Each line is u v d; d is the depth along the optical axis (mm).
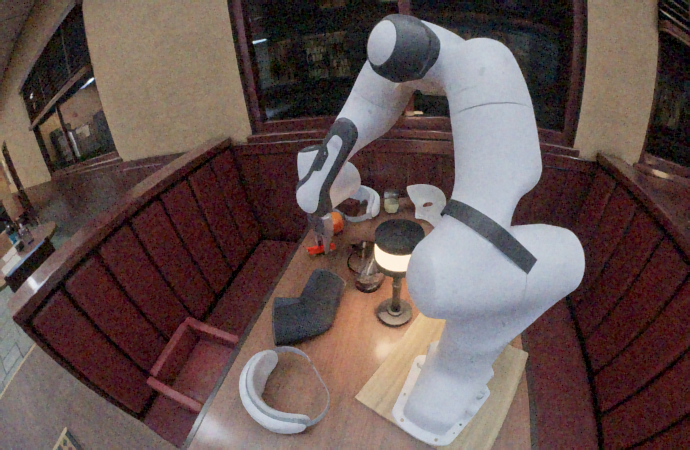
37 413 826
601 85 589
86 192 1939
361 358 584
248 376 474
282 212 1386
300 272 840
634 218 537
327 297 668
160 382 649
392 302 639
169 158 1362
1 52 841
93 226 626
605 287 654
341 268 837
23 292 390
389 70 313
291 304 657
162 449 903
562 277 245
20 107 1538
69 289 514
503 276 250
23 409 794
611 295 612
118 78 1105
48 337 422
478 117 252
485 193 255
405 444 410
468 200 270
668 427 191
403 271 514
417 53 277
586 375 624
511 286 250
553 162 835
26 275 877
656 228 428
